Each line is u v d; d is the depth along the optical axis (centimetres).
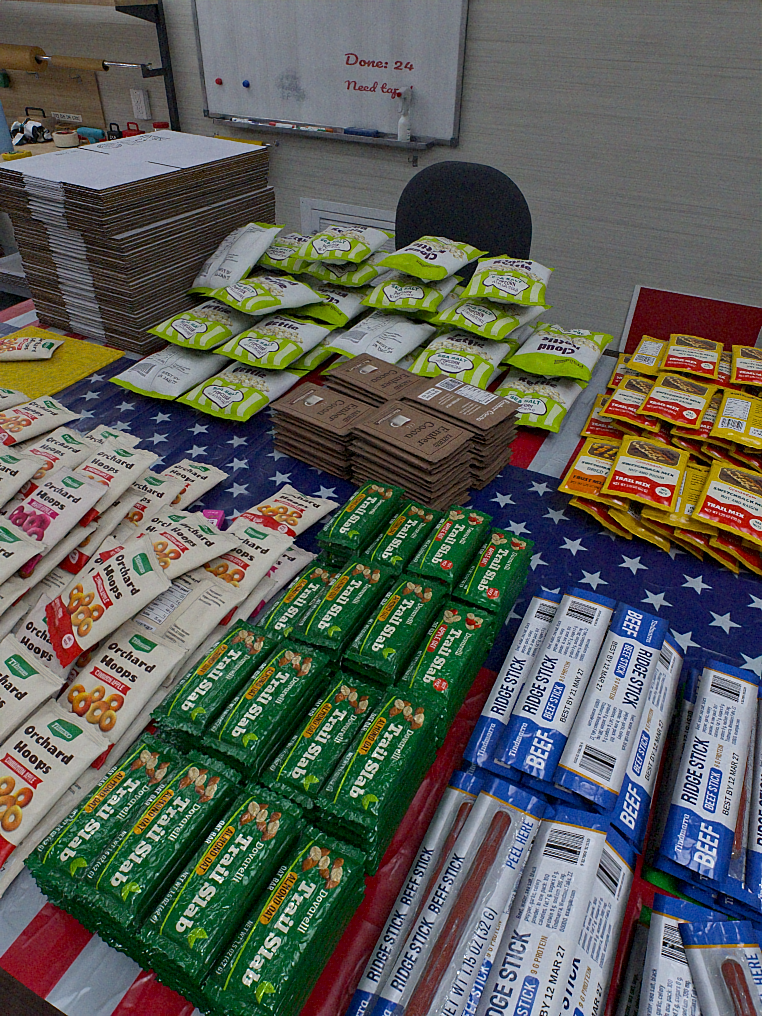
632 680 69.4
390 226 302.2
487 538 87.6
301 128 290.3
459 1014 48.6
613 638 73.4
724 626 87.6
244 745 62.3
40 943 58.4
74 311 147.7
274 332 129.9
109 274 136.3
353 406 111.3
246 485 109.5
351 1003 50.6
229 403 121.8
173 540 81.9
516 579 84.9
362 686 70.6
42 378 135.0
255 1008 48.7
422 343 145.3
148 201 134.1
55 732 66.1
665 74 230.8
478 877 54.3
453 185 189.1
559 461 116.0
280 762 62.7
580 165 256.9
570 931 51.2
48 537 82.4
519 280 125.0
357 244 139.7
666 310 268.8
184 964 49.0
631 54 232.0
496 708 68.5
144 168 136.8
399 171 288.6
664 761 72.6
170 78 308.0
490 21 245.1
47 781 62.9
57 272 143.9
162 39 298.7
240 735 63.0
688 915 55.7
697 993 51.1
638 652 72.1
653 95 235.4
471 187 187.2
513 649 74.4
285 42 279.5
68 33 323.7
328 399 112.9
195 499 104.4
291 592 81.8
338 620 74.0
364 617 77.1
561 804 63.0
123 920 51.2
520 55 246.6
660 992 51.6
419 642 76.4
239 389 124.0
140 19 303.8
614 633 74.0
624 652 72.0
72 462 95.5
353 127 283.7
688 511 96.3
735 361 129.4
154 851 54.7
